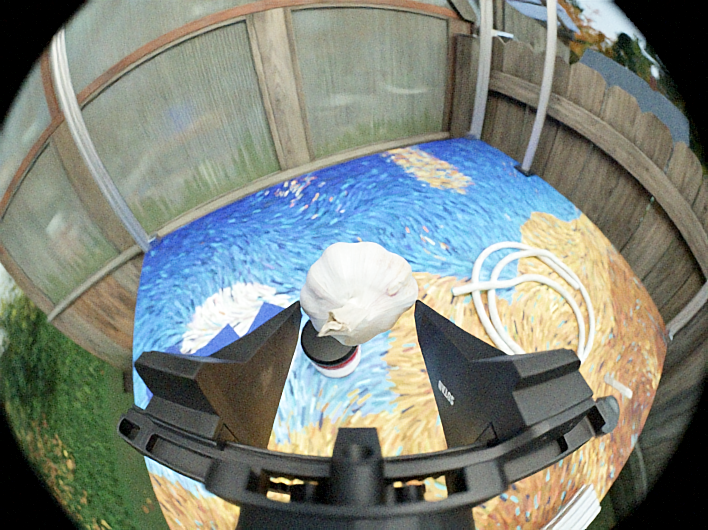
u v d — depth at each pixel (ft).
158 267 1.525
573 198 1.958
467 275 1.254
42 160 0.697
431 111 2.802
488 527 0.436
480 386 0.198
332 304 0.358
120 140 1.359
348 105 2.348
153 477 0.603
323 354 0.803
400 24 1.687
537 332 0.984
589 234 1.361
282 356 0.325
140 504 1.623
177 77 1.301
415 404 0.884
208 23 1.017
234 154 2.204
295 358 1.060
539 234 1.400
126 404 3.112
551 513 0.345
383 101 2.460
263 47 1.468
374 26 1.654
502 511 0.474
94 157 0.887
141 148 1.572
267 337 0.286
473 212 1.574
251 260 1.461
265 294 1.294
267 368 0.279
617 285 1.022
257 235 1.601
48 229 1.169
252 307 1.248
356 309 0.321
